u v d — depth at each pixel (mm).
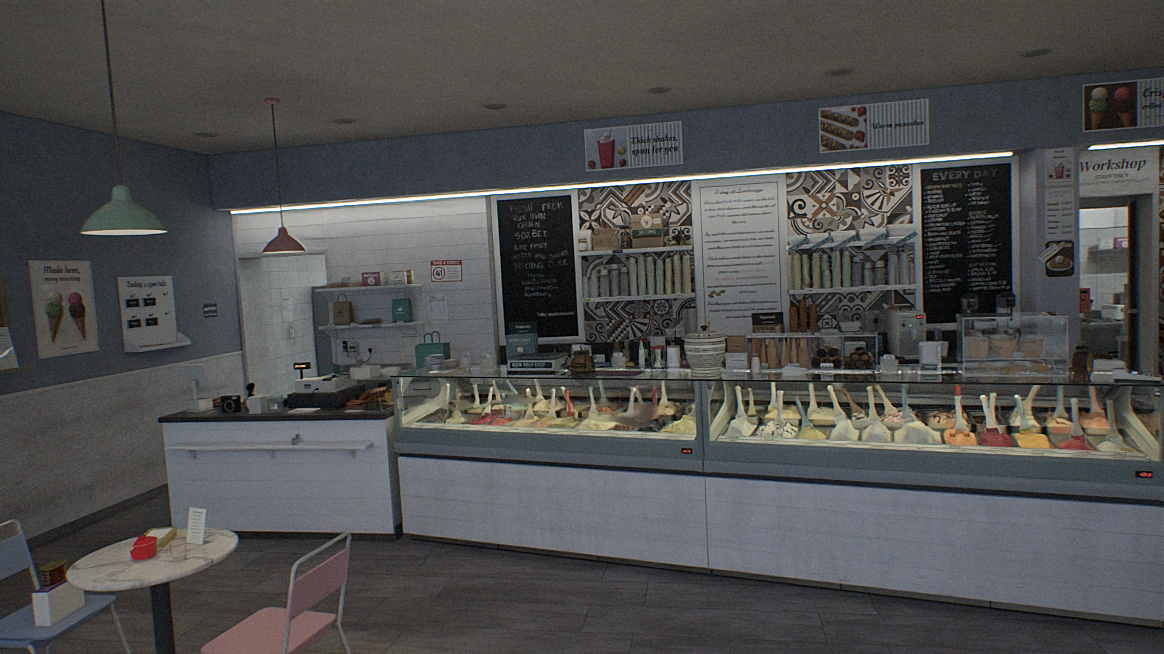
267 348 8140
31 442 5371
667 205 7007
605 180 6674
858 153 6232
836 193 6714
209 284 7326
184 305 6972
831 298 6797
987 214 6483
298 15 3692
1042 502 3493
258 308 8009
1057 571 3494
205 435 5263
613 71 5059
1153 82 5778
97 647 3787
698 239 6954
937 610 3706
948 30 4524
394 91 5284
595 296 6994
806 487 3927
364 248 7443
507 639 3644
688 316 6898
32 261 5428
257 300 7997
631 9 3859
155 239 6643
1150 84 5783
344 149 7098
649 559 4326
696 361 4280
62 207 5709
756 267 6890
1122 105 5831
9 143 5299
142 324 6435
